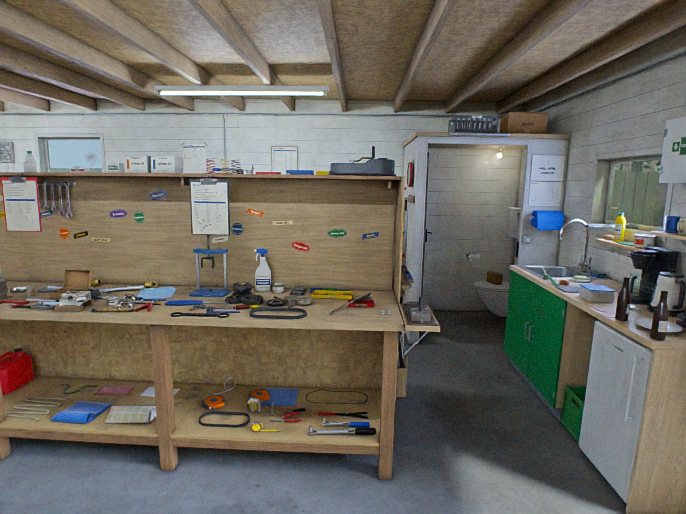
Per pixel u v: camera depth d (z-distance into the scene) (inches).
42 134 196.50
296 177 91.39
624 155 115.23
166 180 100.61
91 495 79.61
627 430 77.87
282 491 82.47
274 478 86.15
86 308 84.69
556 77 131.09
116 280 105.22
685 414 72.92
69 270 95.91
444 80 151.74
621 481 78.93
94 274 105.14
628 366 78.33
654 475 75.11
